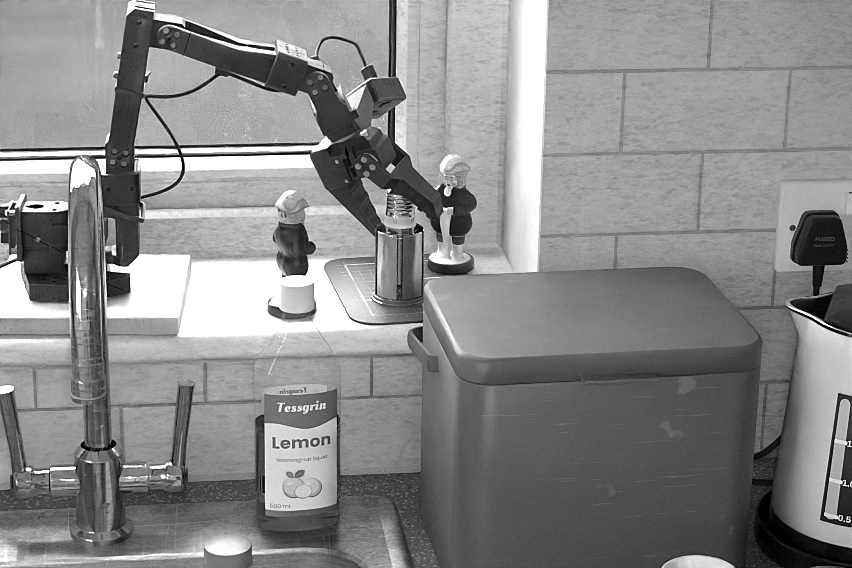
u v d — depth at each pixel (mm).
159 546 1747
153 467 1753
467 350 1605
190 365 1839
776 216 1868
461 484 1634
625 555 1665
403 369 1868
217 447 1869
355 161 1835
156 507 1813
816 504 1707
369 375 1866
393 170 1838
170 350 1803
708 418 1637
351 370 1862
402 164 1850
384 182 1835
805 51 1819
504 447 1614
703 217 1858
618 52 1796
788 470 1733
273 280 1944
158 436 1858
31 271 1853
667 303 1713
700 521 1667
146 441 1858
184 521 1792
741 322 1674
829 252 1852
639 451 1636
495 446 1613
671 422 1632
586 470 1633
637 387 1617
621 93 1809
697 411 1633
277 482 1753
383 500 1835
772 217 1867
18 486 1731
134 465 1750
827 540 1707
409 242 1858
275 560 1746
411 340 1766
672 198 1848
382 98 1885
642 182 1839
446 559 1687
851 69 1830
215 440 1866
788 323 1905
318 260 2000
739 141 1839
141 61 1784
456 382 1614
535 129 1850
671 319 1678
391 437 1889
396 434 1889
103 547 1743
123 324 1798
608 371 1608
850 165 1861
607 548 1660
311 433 1743
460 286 1744
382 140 1845
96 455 1728
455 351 1611
